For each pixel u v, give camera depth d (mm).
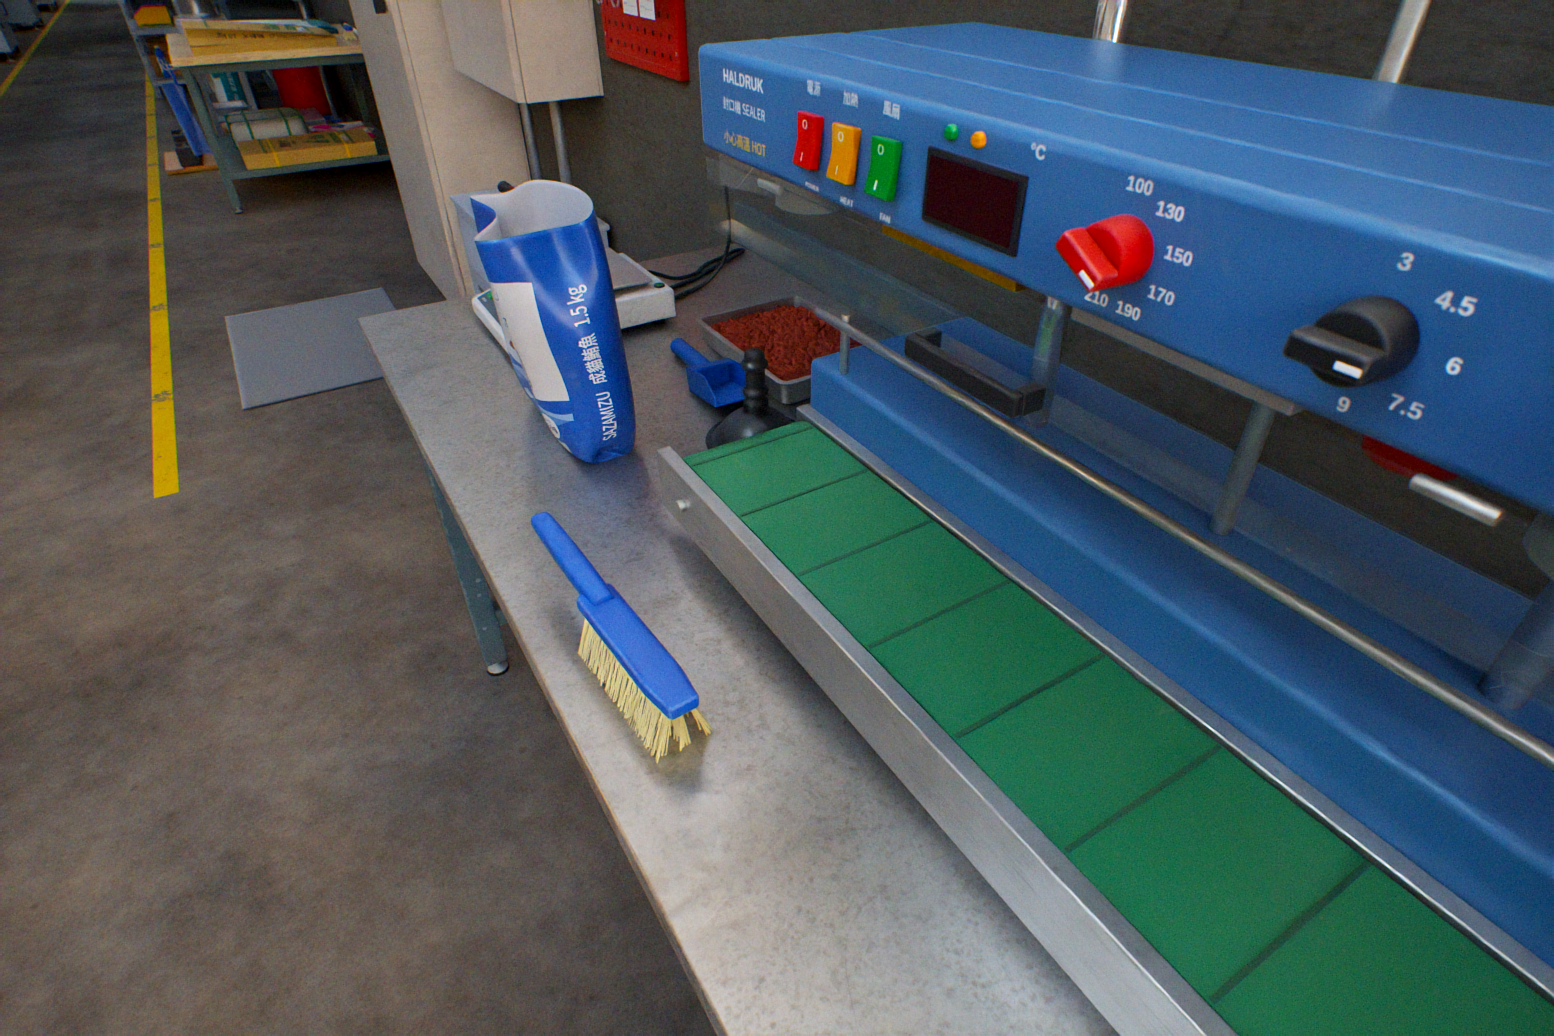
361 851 1476
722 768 660
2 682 1795
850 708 655
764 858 598
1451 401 247
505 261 867
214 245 4068
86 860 1462
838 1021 511
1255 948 457
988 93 411
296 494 2363
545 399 973
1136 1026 464
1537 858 438
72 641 1895
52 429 2653
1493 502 738
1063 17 950
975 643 645
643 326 1345
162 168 5236
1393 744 494
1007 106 385
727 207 1429
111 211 4512
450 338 1308
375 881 1431
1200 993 439
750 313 1316
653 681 654
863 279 1342
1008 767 553
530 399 1111
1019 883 522
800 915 564
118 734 1683
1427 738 498
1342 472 842
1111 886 486
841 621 665
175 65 4030
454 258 2903
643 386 1179
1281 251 275
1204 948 457
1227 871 494
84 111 6648
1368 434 271
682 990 1288
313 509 2305
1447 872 479
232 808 1546
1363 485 828
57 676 1809
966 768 547
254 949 1338
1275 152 320
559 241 890
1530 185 279
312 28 4466
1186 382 961
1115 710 592
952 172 388
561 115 2239
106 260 3898
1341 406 274
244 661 1845
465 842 1491
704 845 606
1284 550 642
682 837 611
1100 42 559
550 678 736
